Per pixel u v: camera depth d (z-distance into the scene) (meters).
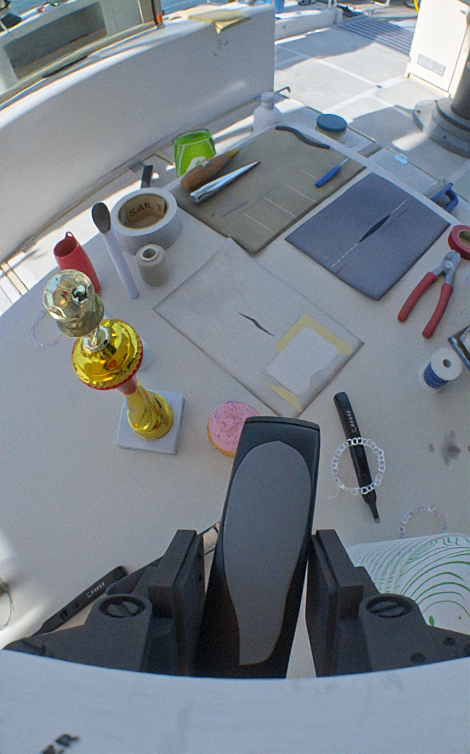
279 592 0.096
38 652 0.061
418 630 0.063
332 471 0.479
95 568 0.450
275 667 0.089
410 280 0.576
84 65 0.732
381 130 1.759
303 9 2.195
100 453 0.498
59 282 0.233
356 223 0.610
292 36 2.227
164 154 1.064
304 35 2.236
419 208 0.624
